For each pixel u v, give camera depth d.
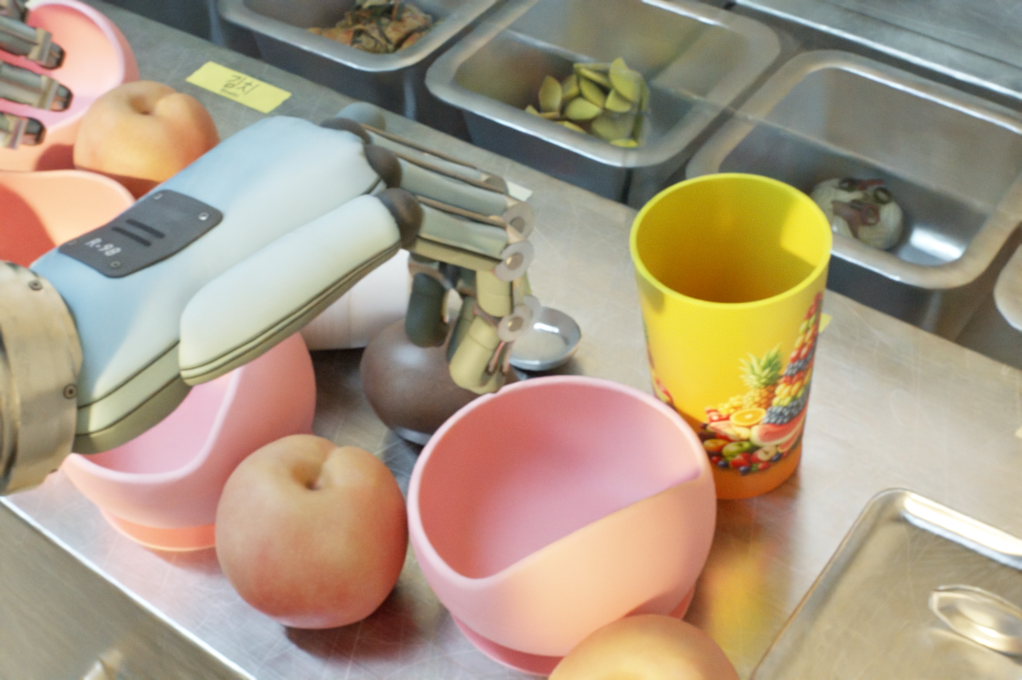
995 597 0.593
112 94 0.823
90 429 0.403
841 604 0.634
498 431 0.679
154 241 0.428
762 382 0.626
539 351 0.757
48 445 0.393
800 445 0.685
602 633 0.558
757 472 0.671
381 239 0.437
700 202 0.653
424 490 0.647
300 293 0.426
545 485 0.688
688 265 0.673
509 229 0.481
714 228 0.663
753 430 0.648
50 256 0.432
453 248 0.460
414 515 0.623
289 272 0.425
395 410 0.693
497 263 0.476
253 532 0.611
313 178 0.445
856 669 0.610
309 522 0.609
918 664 0.608
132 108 0.819
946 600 0.610
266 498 0.611
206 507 0.666
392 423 0.701
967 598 0.596
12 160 0.849
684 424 0.642
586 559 0.576
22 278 0.400
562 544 0.575
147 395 0.409
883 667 0.609
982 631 0.609
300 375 0.684
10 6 0.721
